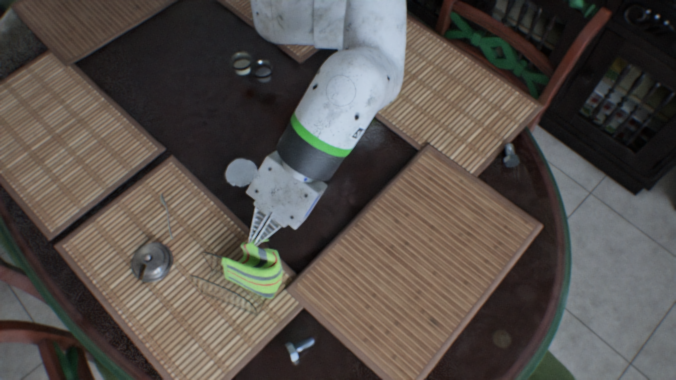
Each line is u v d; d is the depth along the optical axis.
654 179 1.782
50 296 0.991
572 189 1.938
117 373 0.931
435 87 1.200
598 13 1.212
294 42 1.051
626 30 1.515
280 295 0.970
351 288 0.976
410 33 1.279
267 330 0.939
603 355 1.654
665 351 1.658
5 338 0.934
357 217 1.045
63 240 1.023
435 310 0.956
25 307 1.733
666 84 1.529
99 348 0.942
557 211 1.063
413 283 0.980
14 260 1.329
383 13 0.779
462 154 1.114
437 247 1.014
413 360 0.914
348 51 0.701
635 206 1.903
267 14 0.992
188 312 0.955
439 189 1.074
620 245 1.831
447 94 1.190
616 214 1.888
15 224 1.051
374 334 0.935
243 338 0.933
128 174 1.093
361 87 0.690
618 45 1.566
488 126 1.148
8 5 1.754
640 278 1.774
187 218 1.045
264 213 0.848
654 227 1.863
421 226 1.035
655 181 1.789
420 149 1.116
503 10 1.903
